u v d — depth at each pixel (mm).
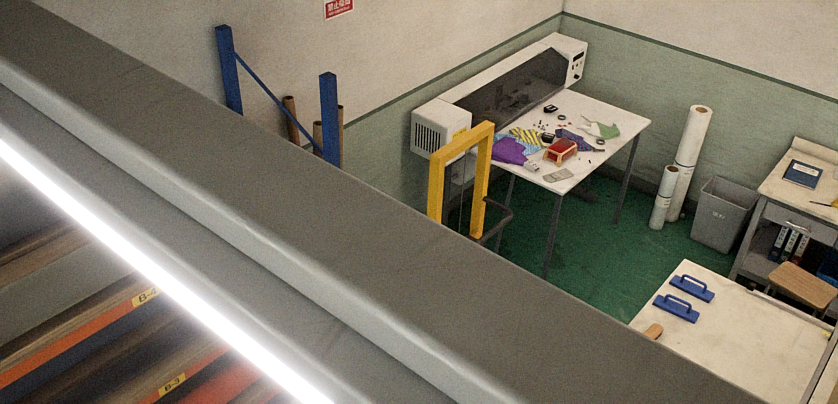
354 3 3496
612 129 4489
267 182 197
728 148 4870
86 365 2605
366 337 168
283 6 3154
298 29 3280
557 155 4155
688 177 4954
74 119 228
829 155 4409
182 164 202
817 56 4226
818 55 4220
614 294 4554
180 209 206
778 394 2887
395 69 3970
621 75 5156
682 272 3473
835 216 3968
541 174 4110
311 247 175
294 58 3336
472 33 4428
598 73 5273
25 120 246
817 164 4400
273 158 207
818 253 4640
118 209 208
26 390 2447
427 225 184
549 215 5204
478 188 3202
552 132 4497
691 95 4875
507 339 153
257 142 213
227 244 196
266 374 3173
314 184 197
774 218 4206
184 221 204
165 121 221
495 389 143
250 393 3088
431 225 184
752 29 4412
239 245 190
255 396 3050
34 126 243
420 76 4186
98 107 227
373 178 4248
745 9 4386
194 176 198
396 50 3907
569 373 146
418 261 172
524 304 162
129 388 2530
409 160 4474
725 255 4904
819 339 3139
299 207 188
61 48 260
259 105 3288
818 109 4360
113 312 2252
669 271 4751
